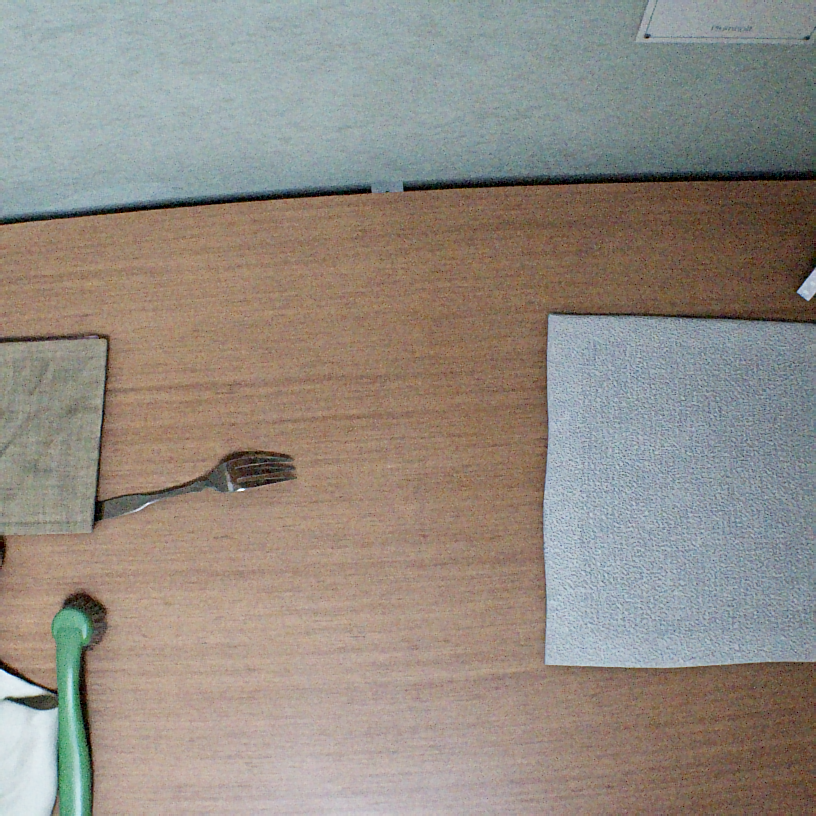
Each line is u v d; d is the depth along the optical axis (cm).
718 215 74.5
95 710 62.7
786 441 67.7
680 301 72.0
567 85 66.0
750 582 64.3
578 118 70.5
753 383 69.2
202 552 66.3
